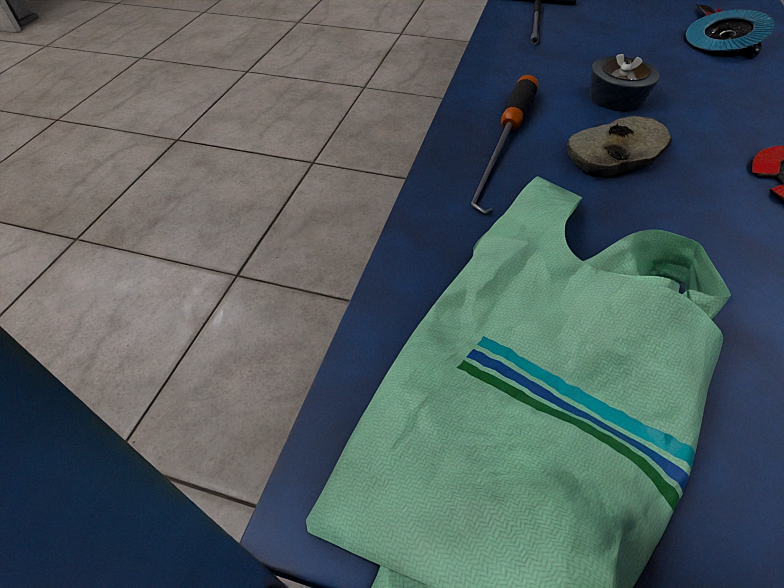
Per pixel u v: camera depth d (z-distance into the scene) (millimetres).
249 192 877
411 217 533
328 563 317
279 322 691
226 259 771
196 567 213
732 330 433
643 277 405
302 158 942
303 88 1117
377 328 438
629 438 358
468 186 566
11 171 926
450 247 503
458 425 344
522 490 291
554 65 757
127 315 701
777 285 467
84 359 653
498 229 479
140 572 172
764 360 413
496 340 413
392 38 1284
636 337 379
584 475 313
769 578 309
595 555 247
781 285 467
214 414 601
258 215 837
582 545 251
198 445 576
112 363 649
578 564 241
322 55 1223
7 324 692
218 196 871
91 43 1287
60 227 822
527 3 919
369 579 311
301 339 672
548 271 438
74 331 683
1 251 787
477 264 453
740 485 347
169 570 191
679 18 873
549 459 320
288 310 705
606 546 255
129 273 753
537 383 388
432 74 1155
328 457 363
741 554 318
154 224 825
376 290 466
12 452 113
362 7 1421
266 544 325
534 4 899
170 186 891
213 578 231
